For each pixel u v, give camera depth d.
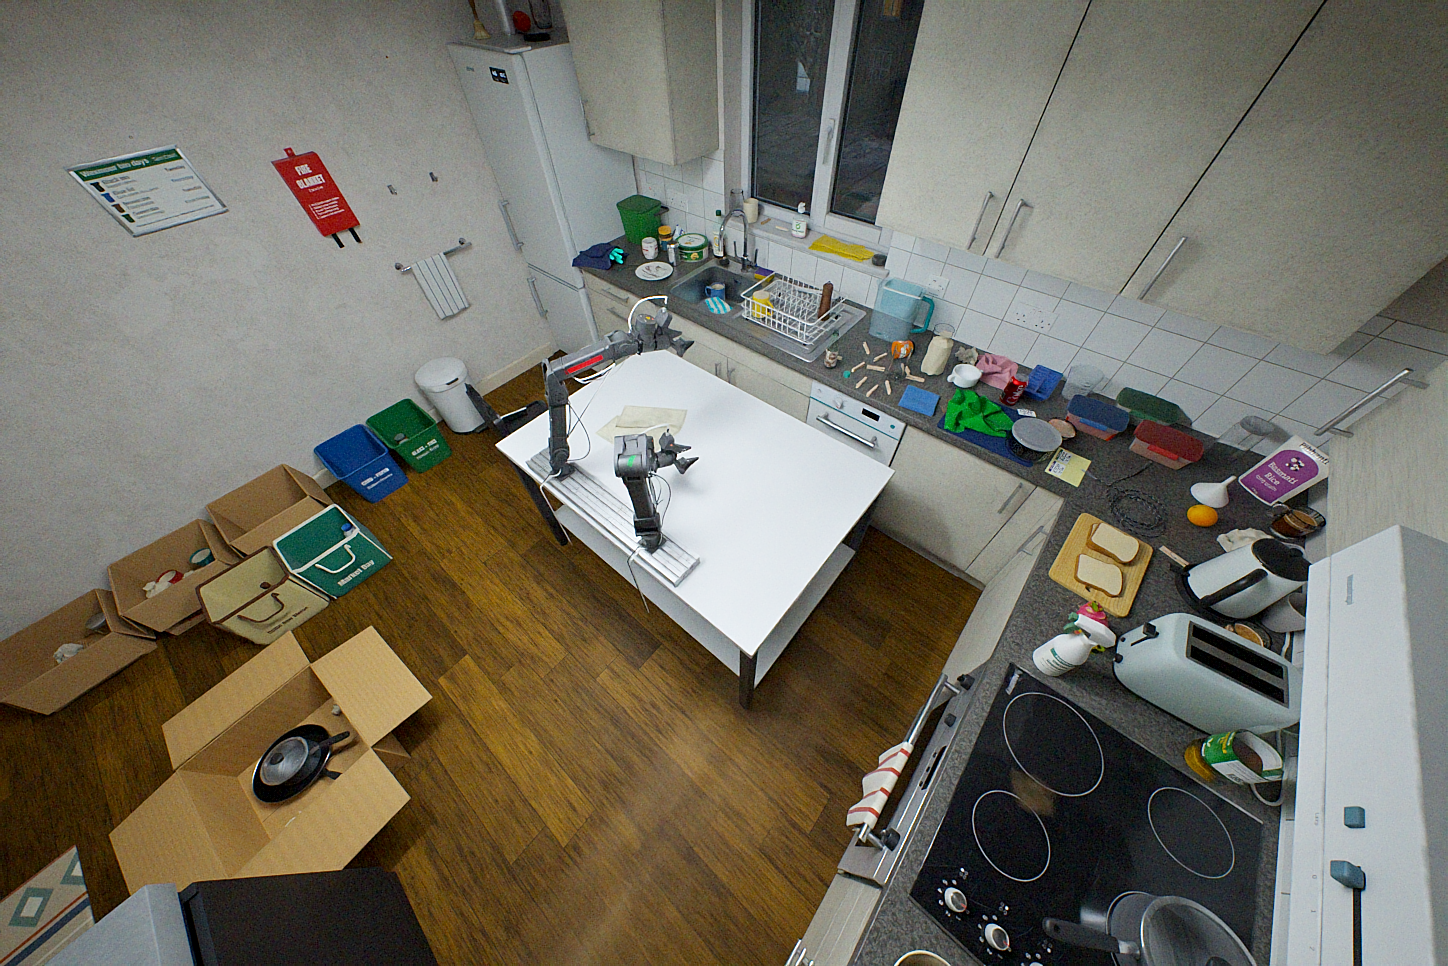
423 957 1.447
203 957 0.940
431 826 1.709
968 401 1.739
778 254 2.392
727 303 2.583
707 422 1.906
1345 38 0.879
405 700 1.777
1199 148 1.076
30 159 1.537
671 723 1.910
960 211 1.468
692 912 1.549
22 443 1.814
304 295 2.247
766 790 1.759
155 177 1.743
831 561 2.111
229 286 2.037
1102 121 1.149
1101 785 1.007
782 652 1.894
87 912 1.573
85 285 1.744
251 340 2.180
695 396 2.009
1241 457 1.593
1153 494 1.502
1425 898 0.343
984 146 1.329
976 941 0.859
